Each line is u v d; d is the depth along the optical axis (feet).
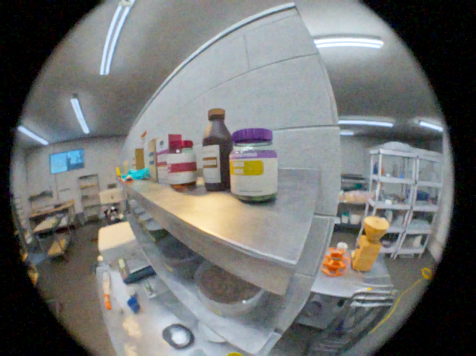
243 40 0.930
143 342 0.757
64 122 4.082
